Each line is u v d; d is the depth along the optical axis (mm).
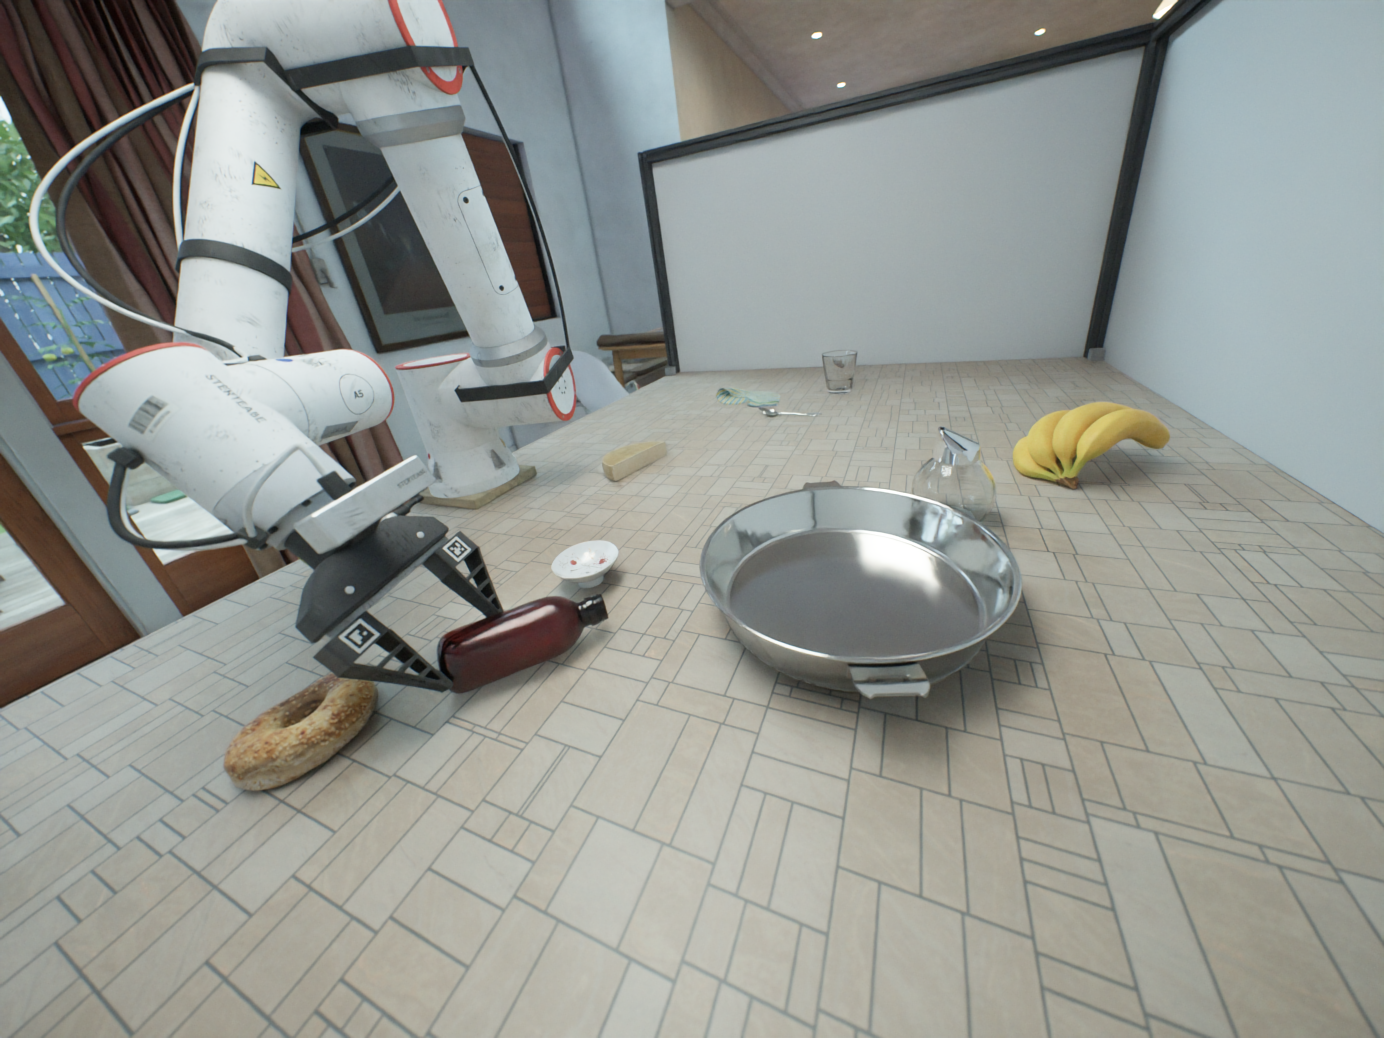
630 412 1230
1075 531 520
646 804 302
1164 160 924
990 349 1290
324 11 445
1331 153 543
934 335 1327
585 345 4239
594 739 350
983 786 288
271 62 463
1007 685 352
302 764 343
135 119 462
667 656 418
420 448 2859
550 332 3824
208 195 445
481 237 599
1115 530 513
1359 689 317
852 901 244
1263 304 636
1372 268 486
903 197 1225
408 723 383
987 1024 201
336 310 2405
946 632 401
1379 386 471
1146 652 364
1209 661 350
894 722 335
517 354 679
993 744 312
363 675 343
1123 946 218
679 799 302
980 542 450
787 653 352
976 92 1092
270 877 288
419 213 568
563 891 263
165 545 304
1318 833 248
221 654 494
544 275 3822
